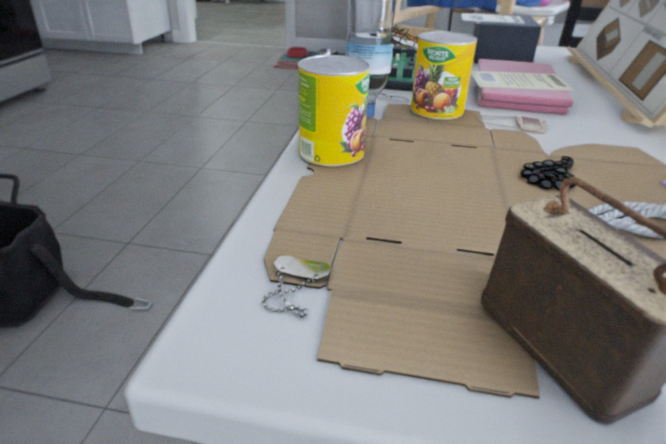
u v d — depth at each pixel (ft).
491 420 0.877
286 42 13.742
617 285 0.792
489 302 1.081
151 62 12.307
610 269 0.827
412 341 1.024
